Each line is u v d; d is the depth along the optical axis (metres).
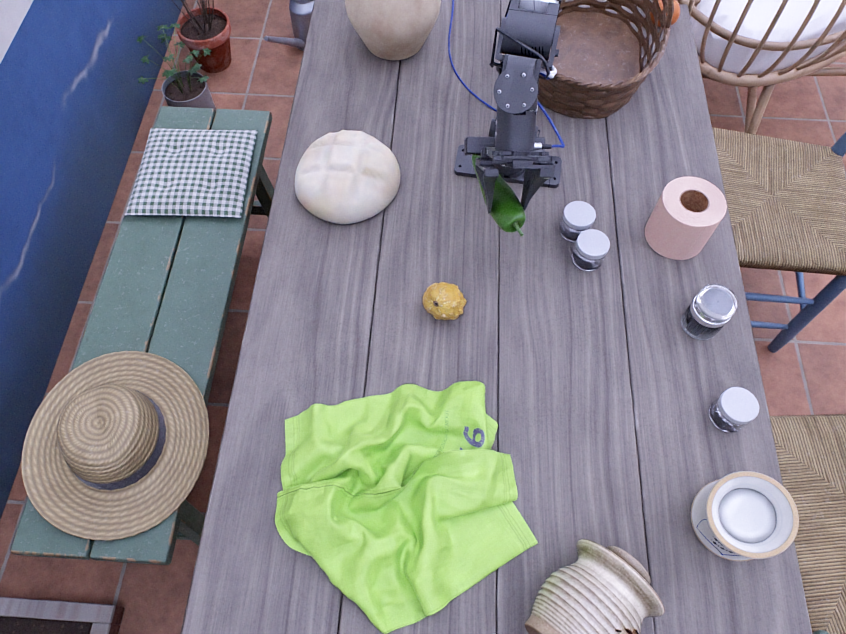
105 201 2.127
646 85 1.365
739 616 0.889
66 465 1.289
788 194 1.627
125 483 1.253
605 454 0.995
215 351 1.424
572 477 0.979
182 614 1.585
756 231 1.570
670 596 0.901
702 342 1.084
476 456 0.959
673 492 0.968
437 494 0.941
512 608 0.894
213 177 1.606
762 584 0.908
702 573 0.915
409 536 0.919
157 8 2.421
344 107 1.336
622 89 1.220
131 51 2.244
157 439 1.282
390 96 1.350
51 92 1.808
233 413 1.026
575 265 1.156
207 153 1.640
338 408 1.028
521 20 0.879
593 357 1.071
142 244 1.551
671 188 1.110
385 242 1.179
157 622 1.577
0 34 1.592
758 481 0.818
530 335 1.091
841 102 2.387
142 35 2.118
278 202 1.222
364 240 1.181
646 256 1.164
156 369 1.394
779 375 1.879
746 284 2.023
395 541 0.901
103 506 1.255
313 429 0.990
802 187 1.635
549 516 0.952
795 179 1.648
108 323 1.452
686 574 0.915
